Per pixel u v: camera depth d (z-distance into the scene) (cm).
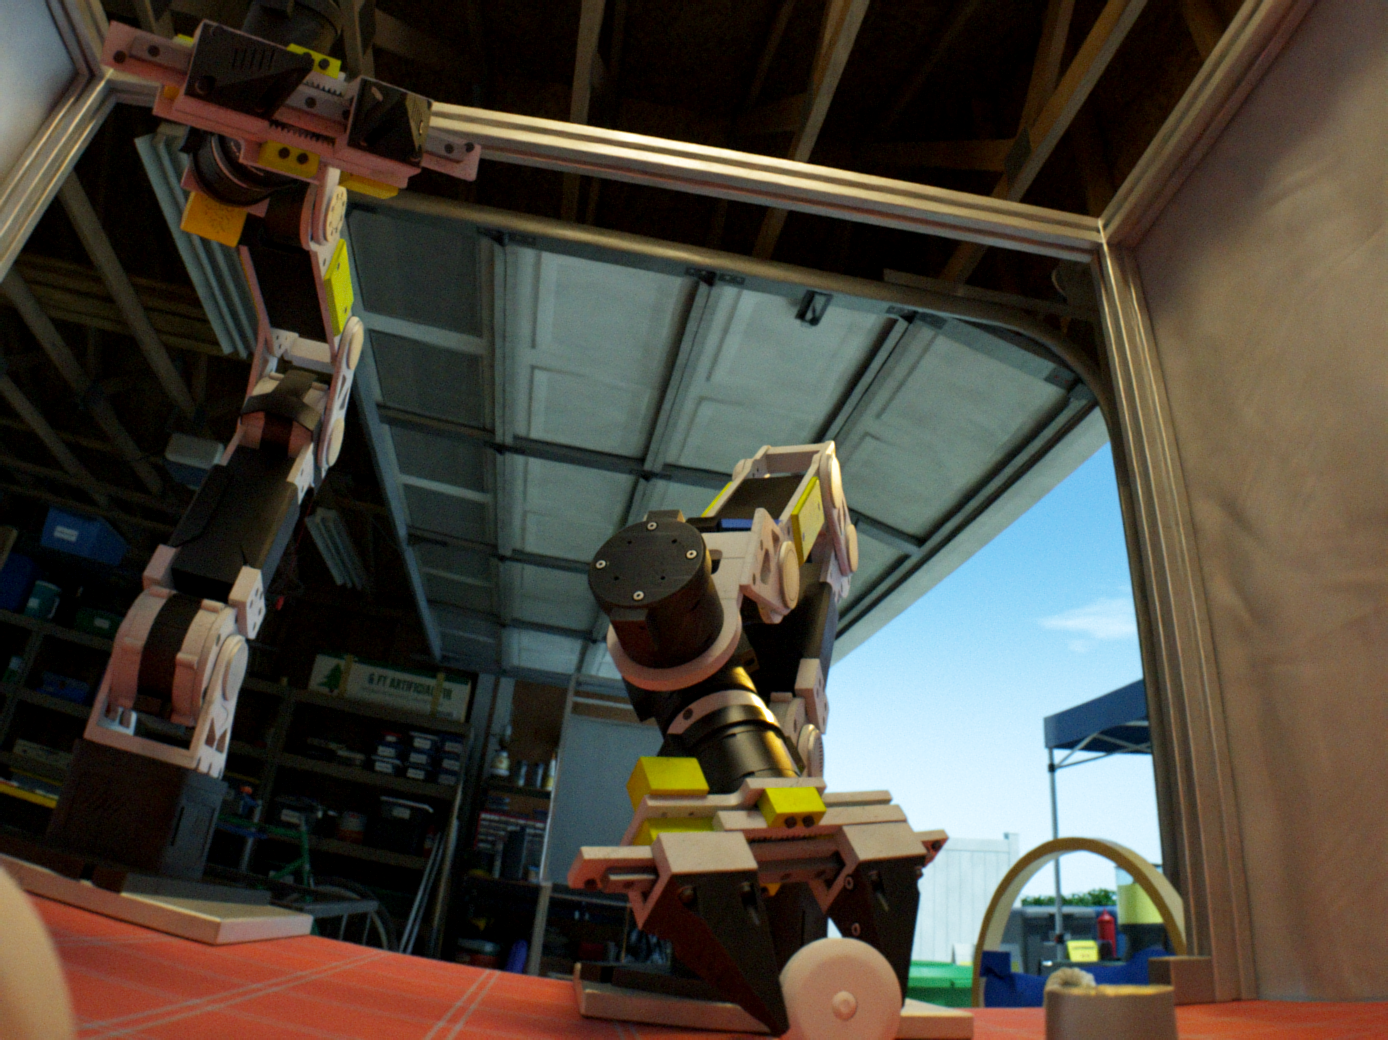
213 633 54.2
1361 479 62.9
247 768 558.4
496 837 542.6
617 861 35.0
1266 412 76.3
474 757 589.6
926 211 103.8
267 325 71.7
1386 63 66.3
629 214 462.1
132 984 25.3
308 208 59.2
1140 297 100.5
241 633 58.9
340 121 45.0
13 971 5.3
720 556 51.3
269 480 67.1
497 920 504.5
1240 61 82.1
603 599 43.0
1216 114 88.2
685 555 44.3
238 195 52.5
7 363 432.3
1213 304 87.2
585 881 34.8
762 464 77.4
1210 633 76.9
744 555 50.1
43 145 92.1
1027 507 292.7
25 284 356.3
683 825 37.8
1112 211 104.0
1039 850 138.5
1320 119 74.6
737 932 33.3
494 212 218.3
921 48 353.5
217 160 49.1
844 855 39.1
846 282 225.1
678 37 373.4
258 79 38.0
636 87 416.7
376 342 515.5
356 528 610.4
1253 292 81.4
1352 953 51.1
